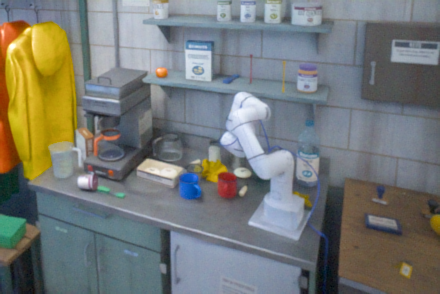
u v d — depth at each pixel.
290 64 1.958
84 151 2.180
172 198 1.823
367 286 1.315
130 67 2.382
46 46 2.231
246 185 1.878
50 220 2.040
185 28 2.173
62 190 1.920
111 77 2.081
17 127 2.179
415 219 1.615
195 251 1.683
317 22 1.734
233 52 2.076
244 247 1.518
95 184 1.917
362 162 1.890
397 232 1.528
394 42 1.661
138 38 2.319
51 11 2.574
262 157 1.522
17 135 2.199
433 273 1.371
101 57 2.465
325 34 1.860
